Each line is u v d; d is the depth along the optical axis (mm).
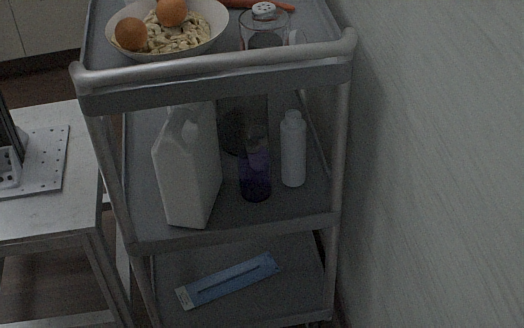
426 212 795
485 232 623
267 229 1098
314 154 1248
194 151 974
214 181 1129
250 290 1414
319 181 1193
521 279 558
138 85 858
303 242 1515
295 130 1072
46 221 1128
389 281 1027
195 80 828
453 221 707
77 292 1585
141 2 930
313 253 1489
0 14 2046
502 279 598
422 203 805
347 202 1256
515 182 542
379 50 879
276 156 1243
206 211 1097
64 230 1113
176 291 1404
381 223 1022
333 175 1041
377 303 1132
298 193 1170
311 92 1456
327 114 1315
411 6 721
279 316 1365
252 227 1085
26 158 1239
